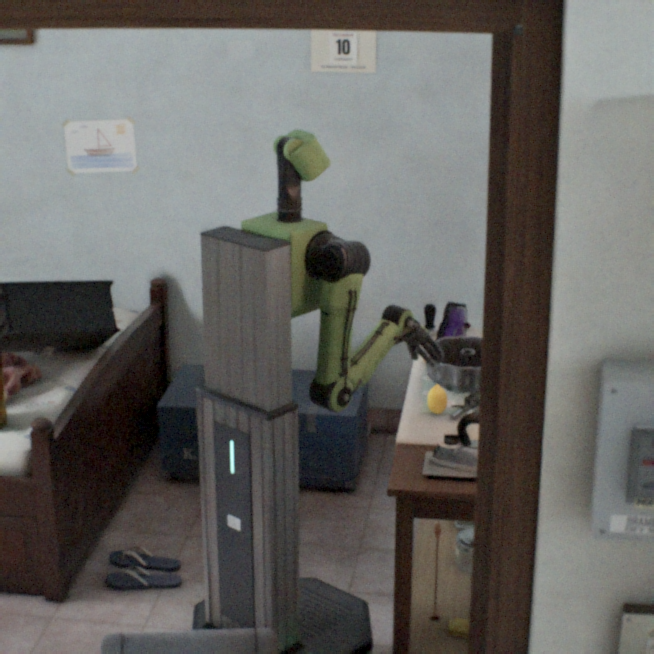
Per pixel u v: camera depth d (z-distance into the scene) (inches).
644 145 60.24
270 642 104.92
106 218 219.41
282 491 138.13
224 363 137.33
